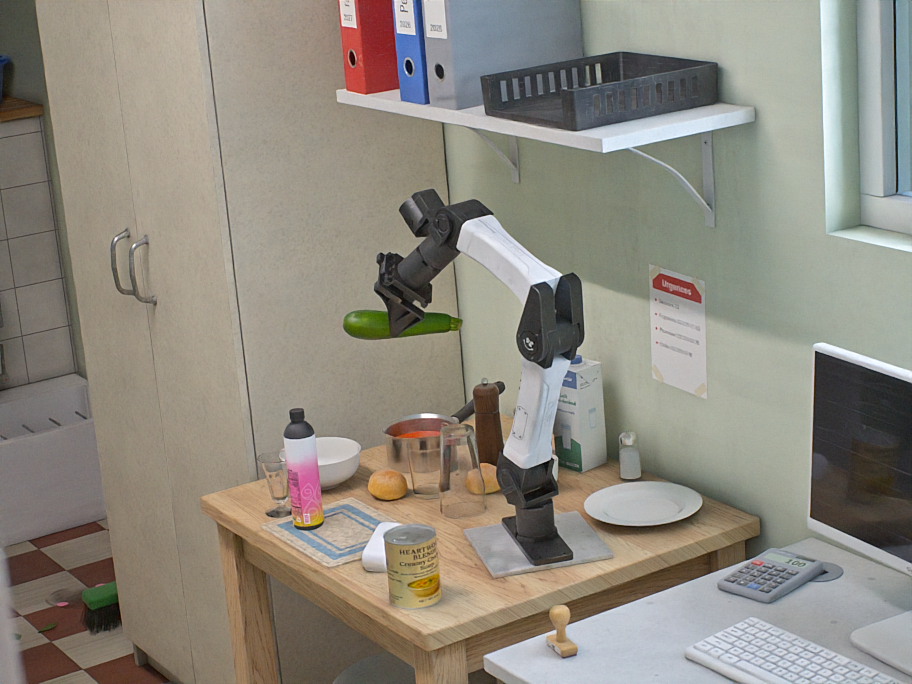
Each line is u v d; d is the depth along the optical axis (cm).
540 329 293.7
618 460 352.1
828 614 281.3
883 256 282.4
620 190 333.5
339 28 360.8
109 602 470.3
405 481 340.7
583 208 344.0
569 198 347.0
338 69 362.4
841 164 290.6
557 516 323.9
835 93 287.1
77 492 542.0
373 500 340.5
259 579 350.3
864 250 285.5
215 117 350.7
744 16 296.6
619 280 339.5
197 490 393.1
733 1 298.0
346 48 343.9
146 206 383.0
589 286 347.8
